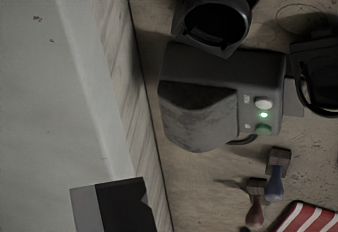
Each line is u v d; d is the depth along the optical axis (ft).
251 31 3.681
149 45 3.913
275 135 3.968
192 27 3.512
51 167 0.961
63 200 1.030
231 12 3.581
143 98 4.250
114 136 0.930
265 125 3.890
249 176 4.785
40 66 0.788
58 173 0.970
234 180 4.860
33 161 0.957
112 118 0.912
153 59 4.001
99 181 0.967
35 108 0.855
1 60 0.792
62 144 0.909
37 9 0.714
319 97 3.719
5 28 0.747
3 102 0.857
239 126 3.957
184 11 3.361
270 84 3.675
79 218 0.536
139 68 4.079
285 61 3.751
